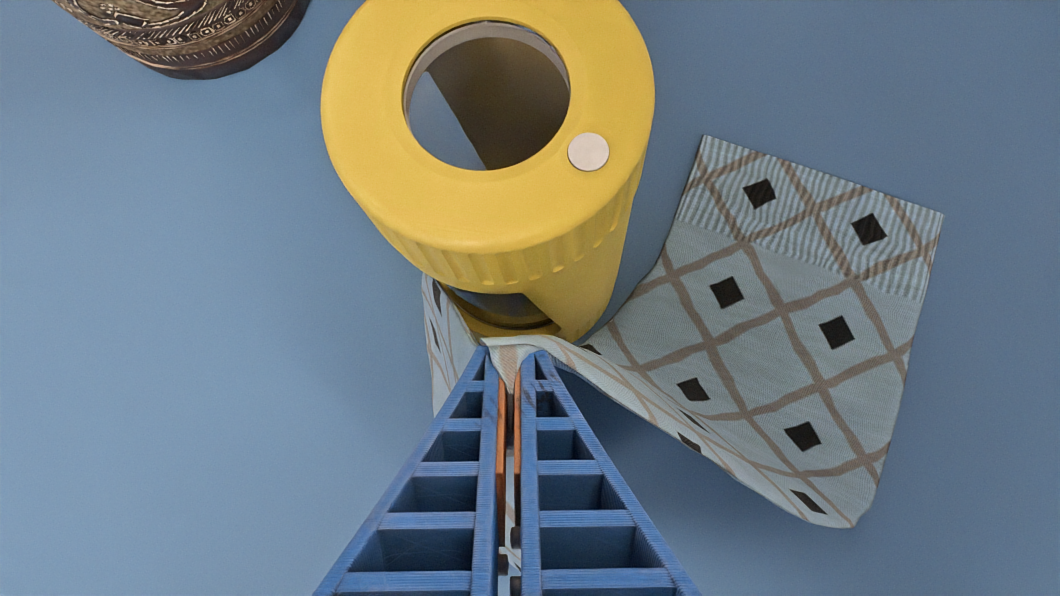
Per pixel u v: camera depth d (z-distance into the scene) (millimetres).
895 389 224
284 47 266
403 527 98
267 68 265
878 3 258
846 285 232
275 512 227
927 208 237
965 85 249
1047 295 230
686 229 239
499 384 124
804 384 225
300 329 241
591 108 129
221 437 233
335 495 227
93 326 245
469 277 141
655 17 261
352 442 231
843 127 247
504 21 136
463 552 101
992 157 242
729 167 244
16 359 243
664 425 152
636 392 157
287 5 253
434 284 176
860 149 245
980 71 250
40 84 268
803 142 247
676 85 254
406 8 135
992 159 242
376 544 98
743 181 242
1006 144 243
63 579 226
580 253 144
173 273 248
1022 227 236
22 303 248
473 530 98
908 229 235
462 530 98
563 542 100
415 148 130
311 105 260
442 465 107
